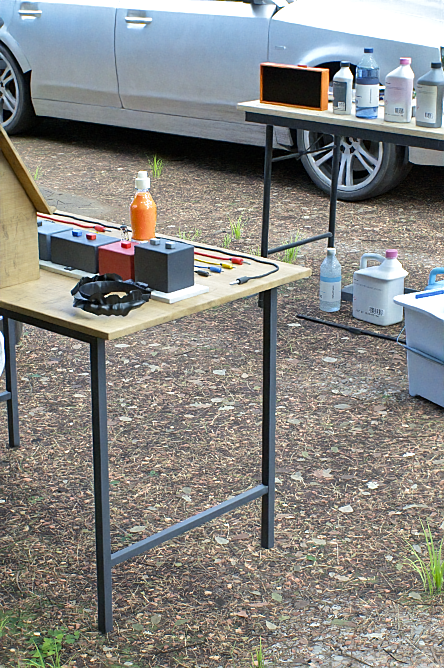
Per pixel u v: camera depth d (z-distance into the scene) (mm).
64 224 3919
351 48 7281
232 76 7841
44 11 8765
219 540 3782
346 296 5855
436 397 4686
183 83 8110
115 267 3343
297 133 7643
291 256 6419
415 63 7089
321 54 7391
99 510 3234
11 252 3327
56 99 8921
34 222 3360
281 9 7600
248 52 7724
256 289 3349
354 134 5166
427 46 7058
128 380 4948
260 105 5469
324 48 7384
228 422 4581
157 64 8202
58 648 3199
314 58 7421
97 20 8467
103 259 3365
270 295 3520
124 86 8449
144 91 8349
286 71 5419
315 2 7556
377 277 5468
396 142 5050
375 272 5493
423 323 4649
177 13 8041
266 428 3635
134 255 3289
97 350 3111
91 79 8624
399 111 5082
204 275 3422
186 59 8039
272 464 3669
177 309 3172
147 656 3229
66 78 8774
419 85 4988
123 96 8479
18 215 3319
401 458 4301
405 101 5064
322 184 7626
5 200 3281
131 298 3114
